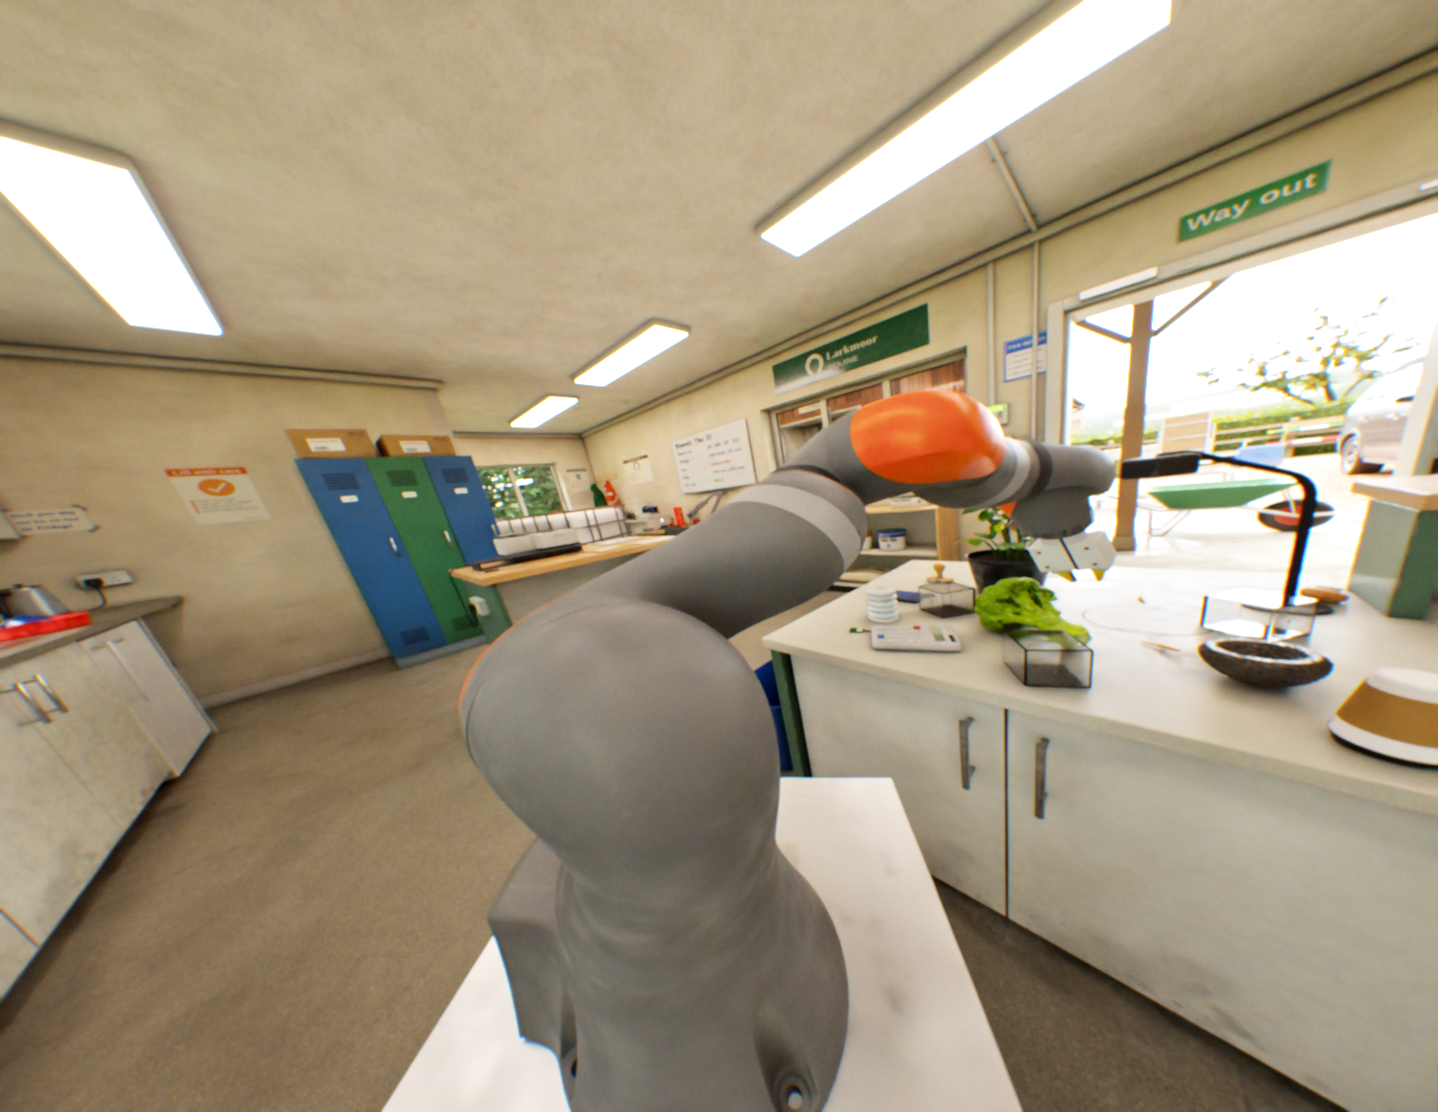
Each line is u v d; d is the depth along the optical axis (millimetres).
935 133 1279
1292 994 471
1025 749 589
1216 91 1294
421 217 1407
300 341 2156
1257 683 482
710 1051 235
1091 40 1048
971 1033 282
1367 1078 451
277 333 2048
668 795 169
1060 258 1958
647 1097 234
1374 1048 438
